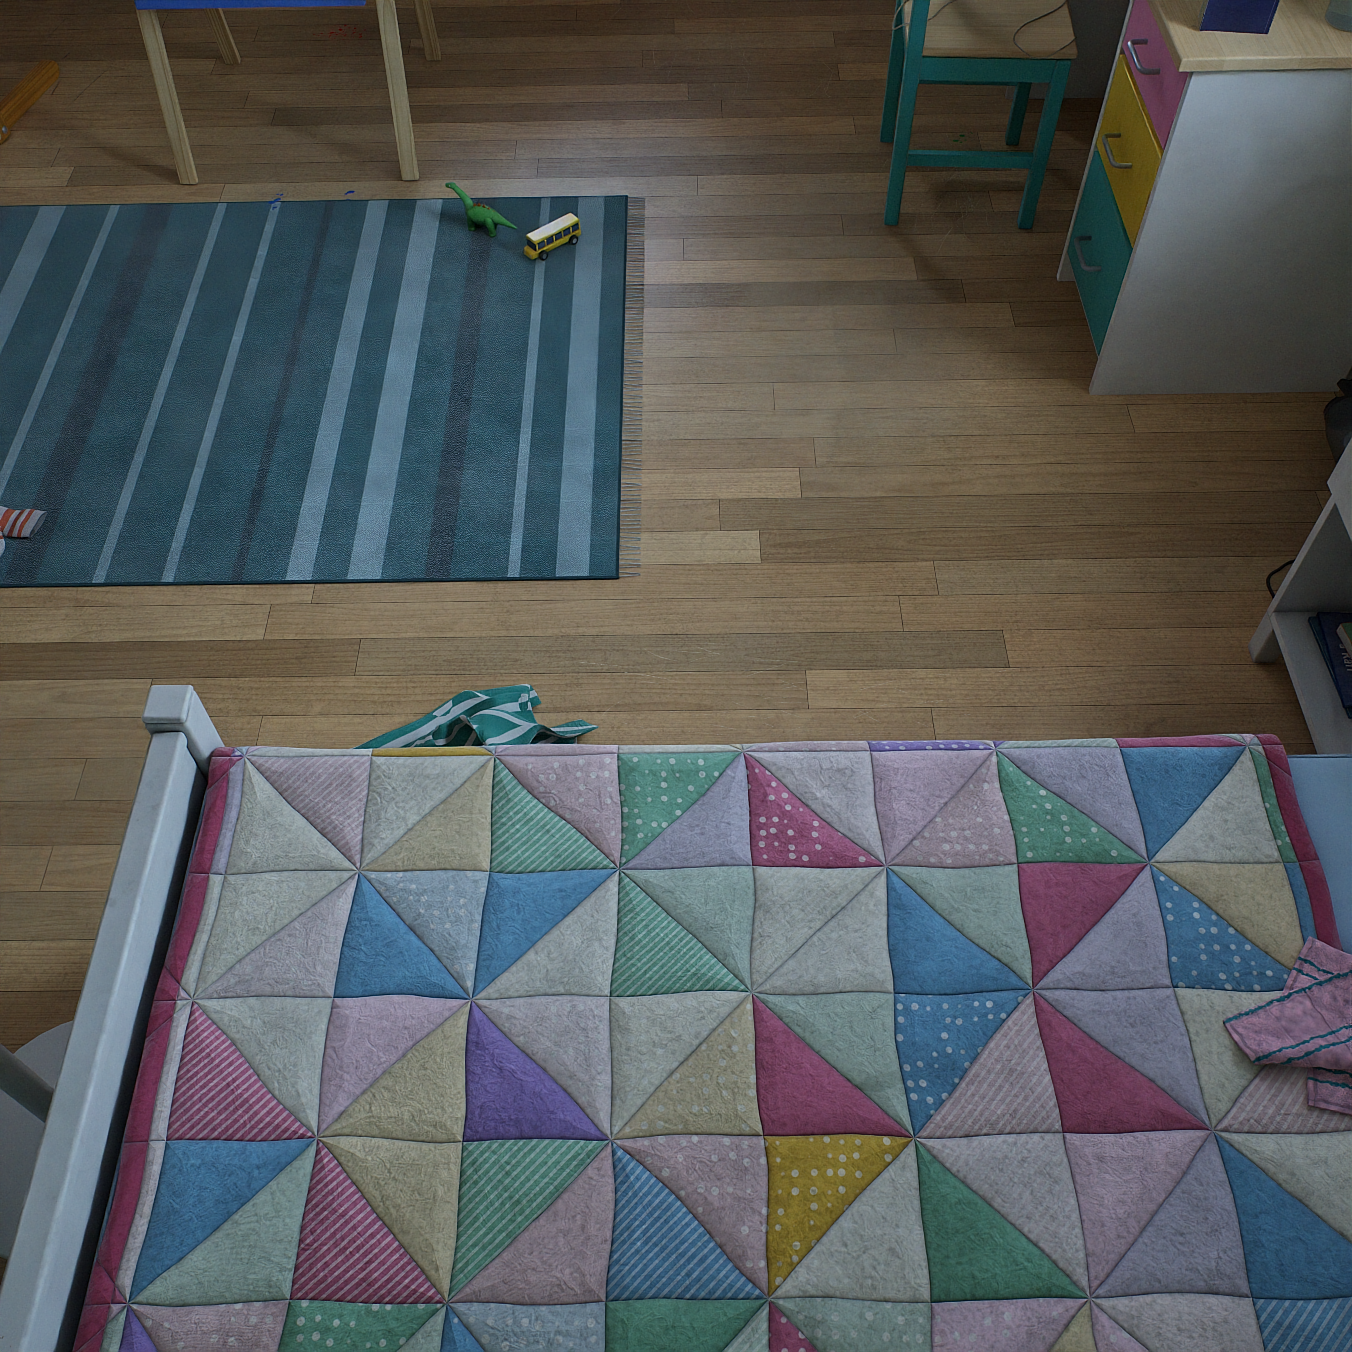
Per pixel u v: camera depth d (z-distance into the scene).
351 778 1.578
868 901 1.474
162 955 1.488
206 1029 1.396
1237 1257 1.248
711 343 2.811
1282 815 1.526
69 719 2.259
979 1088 1.347
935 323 2.837
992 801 1.547
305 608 2.396
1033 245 2.992
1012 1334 1.212
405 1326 1.225
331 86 3.439
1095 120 3.287
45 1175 1.243
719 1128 1.328
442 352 2.801
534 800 1.558
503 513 2.521
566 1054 1.376
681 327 2.844
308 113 3.365
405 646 2.341
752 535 2.484
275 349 2.816
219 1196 1.297
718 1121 1.332
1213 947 1.434
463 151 3.253
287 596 2.414
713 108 3.348
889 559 2.443
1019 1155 1.307
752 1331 1.217
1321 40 2.133
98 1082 1.308
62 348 2.829
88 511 2.542
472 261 2.984
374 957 1.444
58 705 2.277
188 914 1.475
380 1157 1.316
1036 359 2.763
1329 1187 1.284
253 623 2.378
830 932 1.452
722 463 2.598
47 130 3.339
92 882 2.073
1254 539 2.457
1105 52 3.250
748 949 1.442
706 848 1.517
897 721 2.228
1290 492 2.526
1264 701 2.240
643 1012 1.401
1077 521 2.491
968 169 3.172
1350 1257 1.246
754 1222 1.274
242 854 1.519
